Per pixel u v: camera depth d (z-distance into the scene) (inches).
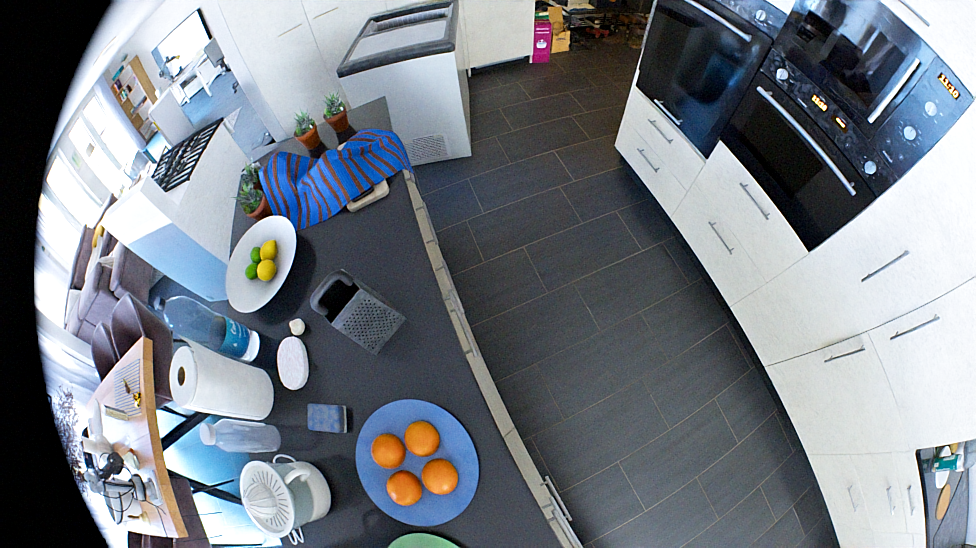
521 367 59.55
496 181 77.00
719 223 55.95
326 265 27.34
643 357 62.29
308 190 29.10
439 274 41.53
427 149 73.66
